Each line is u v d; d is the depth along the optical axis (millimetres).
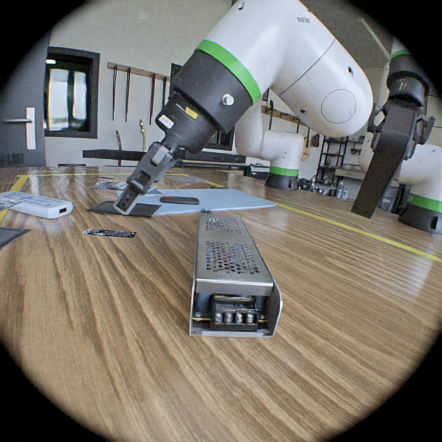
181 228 394
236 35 221
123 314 184
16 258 235
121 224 381
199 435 102
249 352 161
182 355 153
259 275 193
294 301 227
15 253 245
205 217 336
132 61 2325
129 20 2142
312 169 5353
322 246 383
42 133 1073
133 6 2102
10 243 265
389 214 731
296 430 106
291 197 816
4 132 960
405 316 210
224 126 270
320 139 5193
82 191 573
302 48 228
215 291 181
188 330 177
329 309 218
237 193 758
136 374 133
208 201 600
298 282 264
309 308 218
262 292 184
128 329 169
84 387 117
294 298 232
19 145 1025
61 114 4041
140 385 126
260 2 211
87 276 228
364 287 263
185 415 112
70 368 127
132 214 425
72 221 367
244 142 929
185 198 566
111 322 173
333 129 280
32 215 370
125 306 194
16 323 149
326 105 260
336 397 127
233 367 148
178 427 105
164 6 2296
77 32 1886
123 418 104
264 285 182
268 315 193
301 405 122
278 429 107
